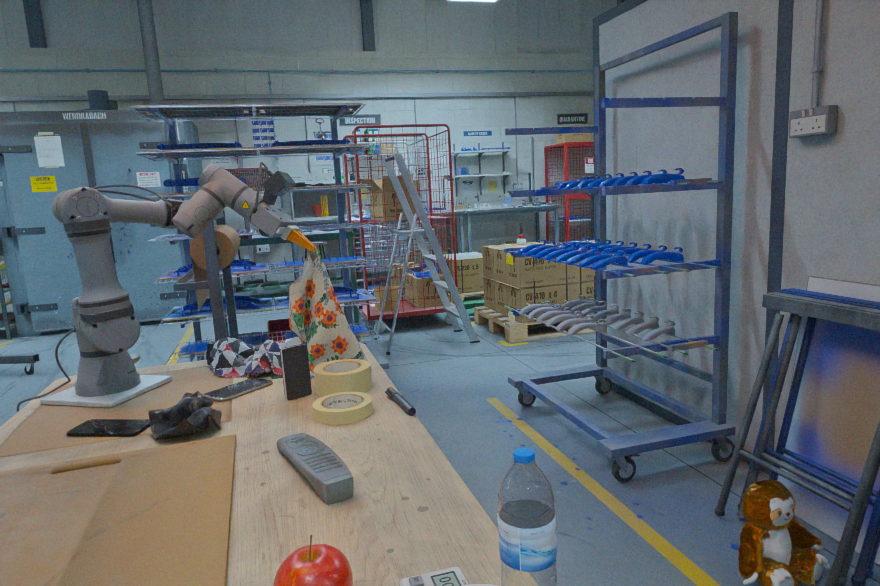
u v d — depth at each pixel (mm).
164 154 3125
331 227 3420
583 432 2802
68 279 5694
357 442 986
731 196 2255
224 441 998
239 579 643
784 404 2207
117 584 631
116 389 1284
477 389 3492
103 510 789
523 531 491
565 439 2735
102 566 665
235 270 3414
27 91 6794
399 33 7955
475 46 8264
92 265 1157
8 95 6750
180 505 791
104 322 1158
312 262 1330
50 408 1244
